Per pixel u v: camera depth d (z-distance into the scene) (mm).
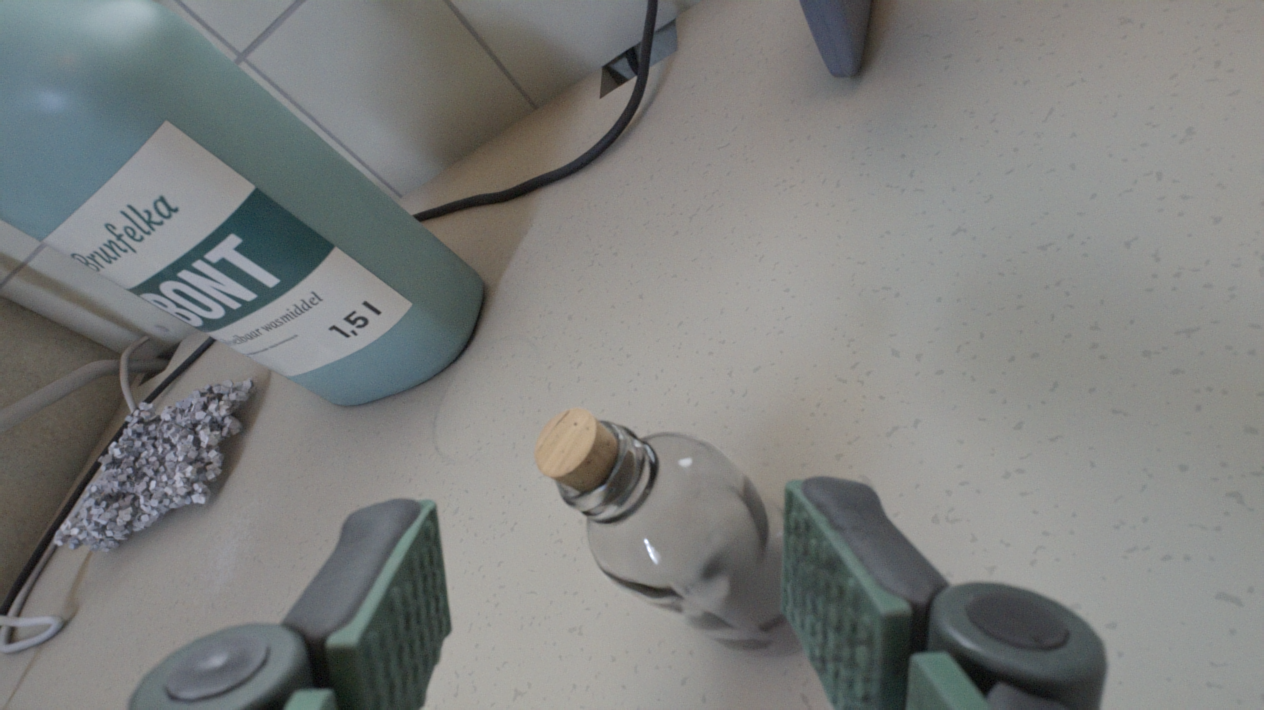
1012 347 189
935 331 206
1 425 592
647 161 358
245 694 63
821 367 223
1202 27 208
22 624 480
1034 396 179
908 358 206
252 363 553
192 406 518
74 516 600
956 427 186
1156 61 211
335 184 307
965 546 169
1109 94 215
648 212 332
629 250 324
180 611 396
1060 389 176
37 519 641
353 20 439
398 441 355
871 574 79
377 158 525
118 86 242
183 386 631
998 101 239
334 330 330
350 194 313
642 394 266
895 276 225
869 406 205
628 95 412
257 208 280
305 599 79
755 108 325
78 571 530
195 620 380
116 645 421
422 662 94
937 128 249
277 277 301
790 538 102
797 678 176
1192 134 192
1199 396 158
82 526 478
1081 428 168
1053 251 197
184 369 648
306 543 354
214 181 268
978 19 267
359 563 84
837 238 249
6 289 664
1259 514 141
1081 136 212
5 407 648
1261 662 129
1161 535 148
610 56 453
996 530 167
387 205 333
